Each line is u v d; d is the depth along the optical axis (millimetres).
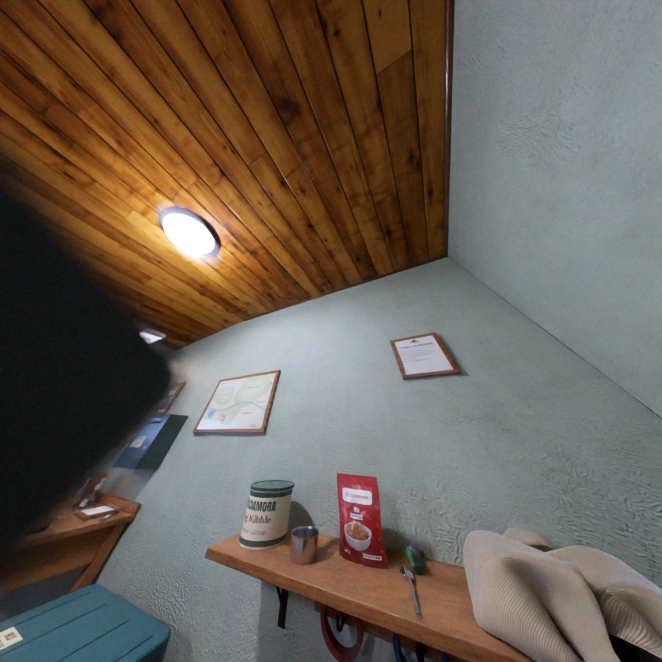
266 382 1164
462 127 713
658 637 235
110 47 630
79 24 595
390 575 402
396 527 522
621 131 346
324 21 586
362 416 779
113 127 793
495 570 307
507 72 490
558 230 523
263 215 1098
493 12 467
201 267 1438
